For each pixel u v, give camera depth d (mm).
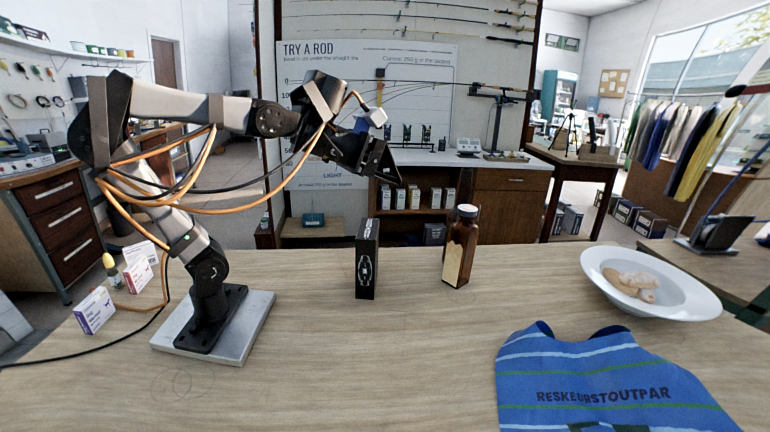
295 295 655
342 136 523
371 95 2169
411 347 530
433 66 2096
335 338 548
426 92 2178
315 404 425
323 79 478
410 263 775
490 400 427
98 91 305
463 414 409
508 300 642
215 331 510
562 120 7062
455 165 1981
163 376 441
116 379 419
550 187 4254
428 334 558
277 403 423
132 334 510
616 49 5774
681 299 547
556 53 6784
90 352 460
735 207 2483
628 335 409
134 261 635
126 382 418
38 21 2028
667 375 368
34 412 358
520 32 2007
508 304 630
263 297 617
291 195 2483
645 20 5071
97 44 2540
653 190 3285
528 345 467
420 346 532
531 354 457
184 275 704
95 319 507
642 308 498
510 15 1951
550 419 382
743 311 640
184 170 4861
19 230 1480
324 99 487
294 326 572
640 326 541
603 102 6385
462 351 519
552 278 712
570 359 450
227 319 541
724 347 481
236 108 420
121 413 369
